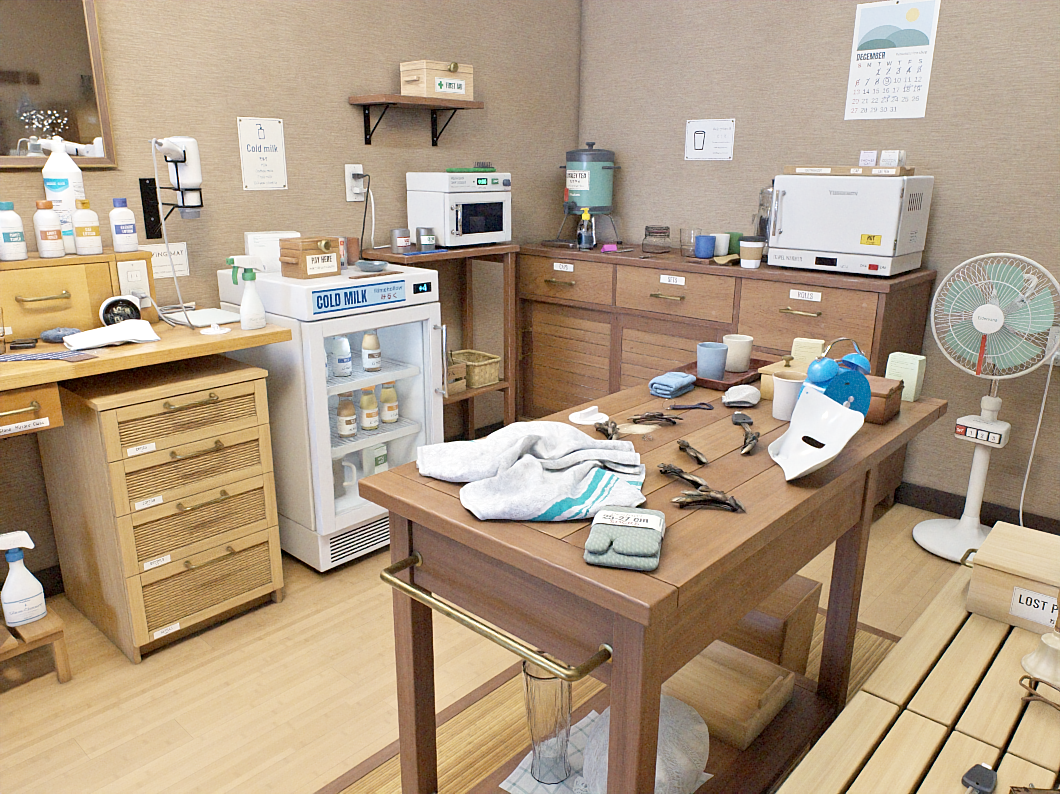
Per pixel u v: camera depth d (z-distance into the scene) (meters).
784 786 0.997
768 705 1.430
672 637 0.955
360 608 2.189
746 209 3.061
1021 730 1.099
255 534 2.093
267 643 2.027
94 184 2.119
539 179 3.385
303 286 2.076
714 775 1.329
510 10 3.079
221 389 1.942
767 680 1.545
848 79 2.718
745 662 1.570
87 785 1.564
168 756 1.641
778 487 1.146
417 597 1.060
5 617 1.810
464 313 3.167
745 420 1.412
